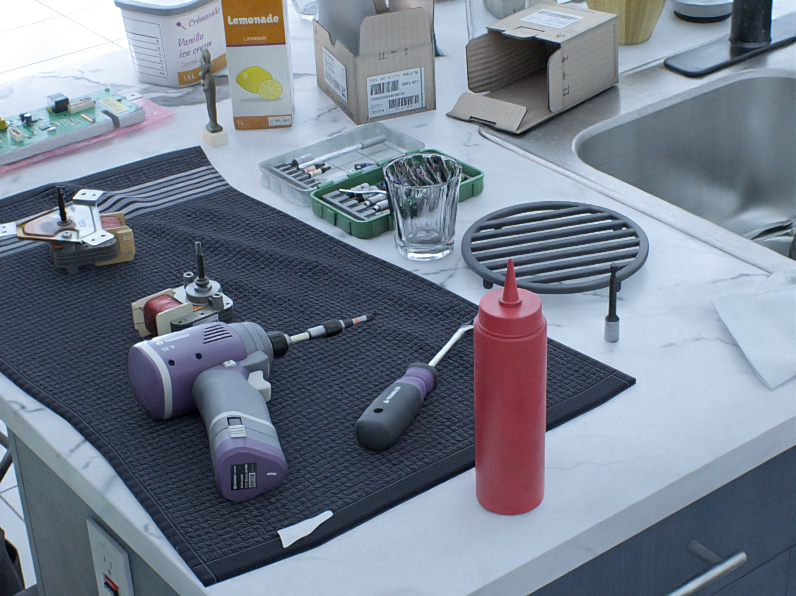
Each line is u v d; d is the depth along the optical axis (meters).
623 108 1.875
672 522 1.324
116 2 1.956
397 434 1.299
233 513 1.240
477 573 1.172
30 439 1.377
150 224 1.657
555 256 1.546
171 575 1.212
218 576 1.174
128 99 1.913
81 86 2.009
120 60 2.080
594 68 1.891
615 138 1.858
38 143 1.815
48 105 1.893
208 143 1.841
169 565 1.208
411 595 1.155
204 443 1.323
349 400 1.369
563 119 1.856
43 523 1.650
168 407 1.329
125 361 1.438
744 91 1.963
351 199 1.673
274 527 1.223
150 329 1.461
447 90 1.949
